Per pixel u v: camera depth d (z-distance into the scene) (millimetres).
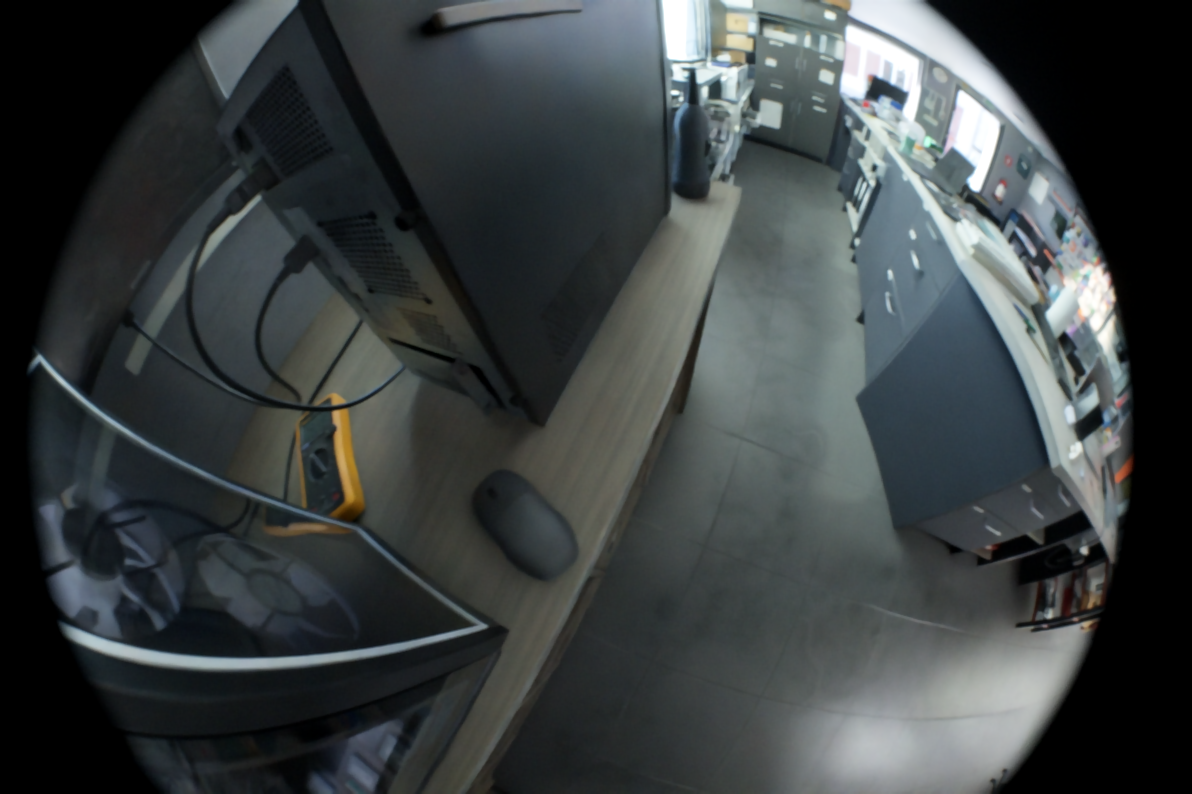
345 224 148
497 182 148
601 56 150
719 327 1494
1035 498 323
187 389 306
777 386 1335
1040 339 291
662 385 346
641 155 288
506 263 188
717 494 1204
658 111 275
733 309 1526
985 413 505
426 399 384
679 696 933
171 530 81
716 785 734
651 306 390
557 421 347
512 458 338
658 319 380
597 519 302
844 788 547
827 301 1480
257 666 57
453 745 226
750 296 1548
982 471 525
